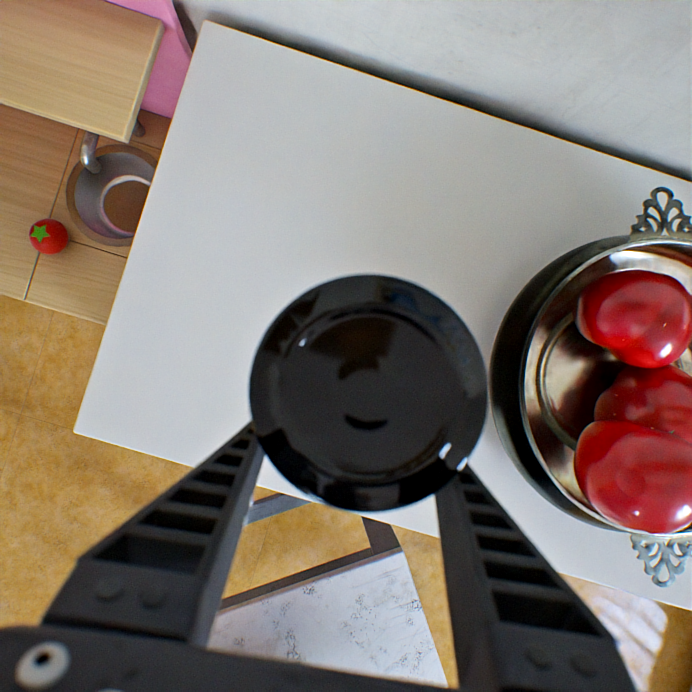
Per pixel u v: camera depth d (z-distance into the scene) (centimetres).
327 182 47.6
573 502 41.3
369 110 47.9
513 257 48.6
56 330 121.8
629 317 40.8
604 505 38.5
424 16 40.5
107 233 74.4
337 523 125.4
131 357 46.5
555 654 9.6
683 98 40.9
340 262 47.6
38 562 121.3
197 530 11.8
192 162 46.9
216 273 47.0
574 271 41.3
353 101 47.8
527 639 9.8
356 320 13.5
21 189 71.2
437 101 48.3
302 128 47.5
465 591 11.6
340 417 13.5
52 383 121.7
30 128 71.3
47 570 121.4
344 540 125.5
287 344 13.5
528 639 9.8
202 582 10.0
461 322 13.6
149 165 72.5
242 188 47.1
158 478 123.0
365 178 47.8
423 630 63.0
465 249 48.3
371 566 62.7
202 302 46.9
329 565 65.9
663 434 38.0
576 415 48.7
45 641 7.7
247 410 47.1
